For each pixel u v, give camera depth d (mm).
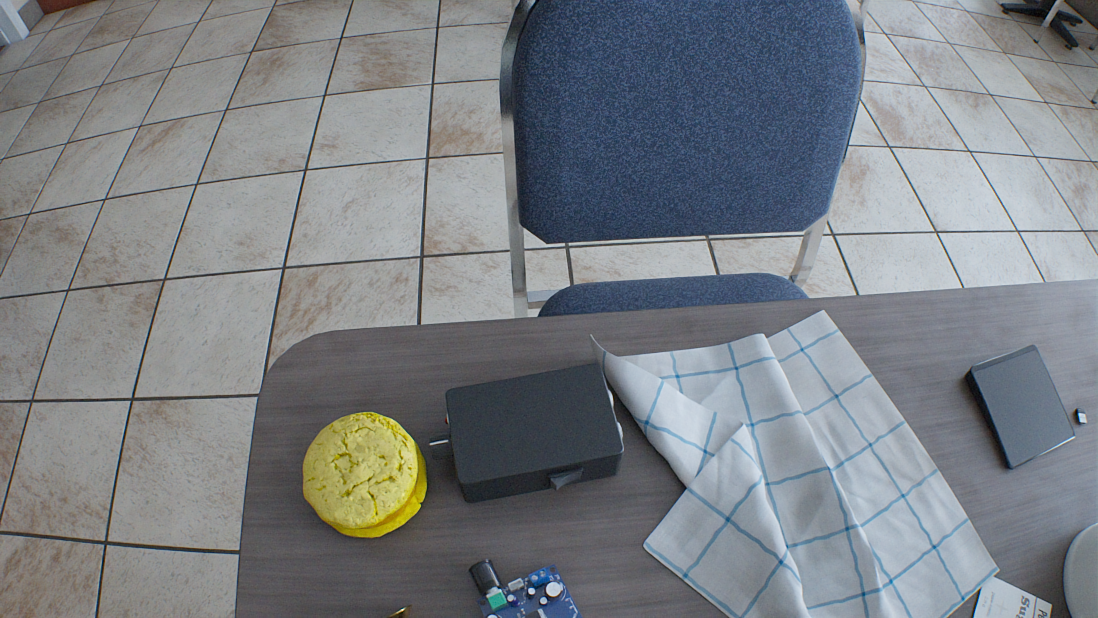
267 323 1362
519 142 691
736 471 383
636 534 375
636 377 410
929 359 439
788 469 392
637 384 409
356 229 1513
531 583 356
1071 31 2330
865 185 1605
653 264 1447
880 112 1798
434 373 438
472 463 364
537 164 704
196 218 1550
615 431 375
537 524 379
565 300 820
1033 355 426
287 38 2034
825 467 384
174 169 1665
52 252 1502
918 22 2179
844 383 429
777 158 713
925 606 335
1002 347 444
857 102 696
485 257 1460
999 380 415
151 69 1998
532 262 1451
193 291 1415
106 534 1073
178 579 1034
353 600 351
